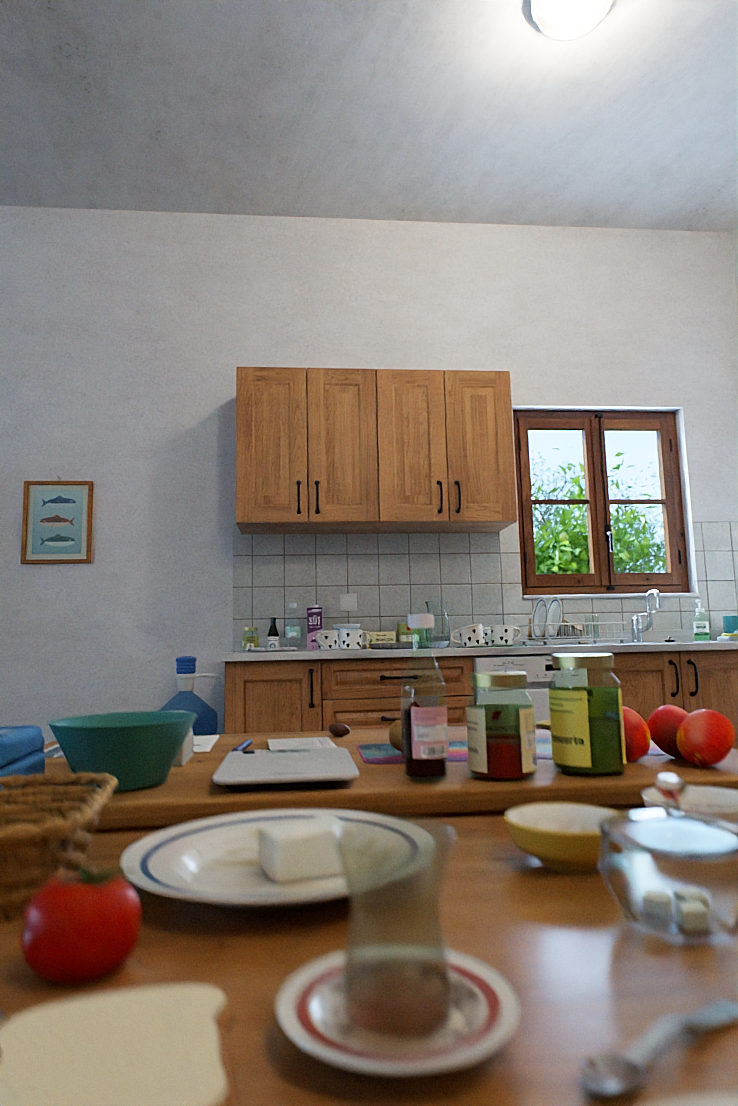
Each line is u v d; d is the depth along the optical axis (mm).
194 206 3461
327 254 3552
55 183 3271
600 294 3665
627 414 3665
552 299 3635
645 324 3666
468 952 425
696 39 2562
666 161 3211
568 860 553
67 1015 337
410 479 3095
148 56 2582
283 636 3278
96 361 3368
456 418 3152
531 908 492
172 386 3386
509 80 2727
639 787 813
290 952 430
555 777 853
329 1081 303
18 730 878
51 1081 286
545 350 3594
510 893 522
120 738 796
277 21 2449
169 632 3232
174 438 3354
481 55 2608
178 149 3064
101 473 3299
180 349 3414
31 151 3059
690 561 3561
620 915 477
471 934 451
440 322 3560
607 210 3567
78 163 3140
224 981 395
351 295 3535
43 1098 276
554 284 3648
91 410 3334
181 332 3426
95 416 3332
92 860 626
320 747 1100
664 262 3725
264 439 3057
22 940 396
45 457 3285
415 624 871
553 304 3632
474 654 2731
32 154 3078
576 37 2416
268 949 435
